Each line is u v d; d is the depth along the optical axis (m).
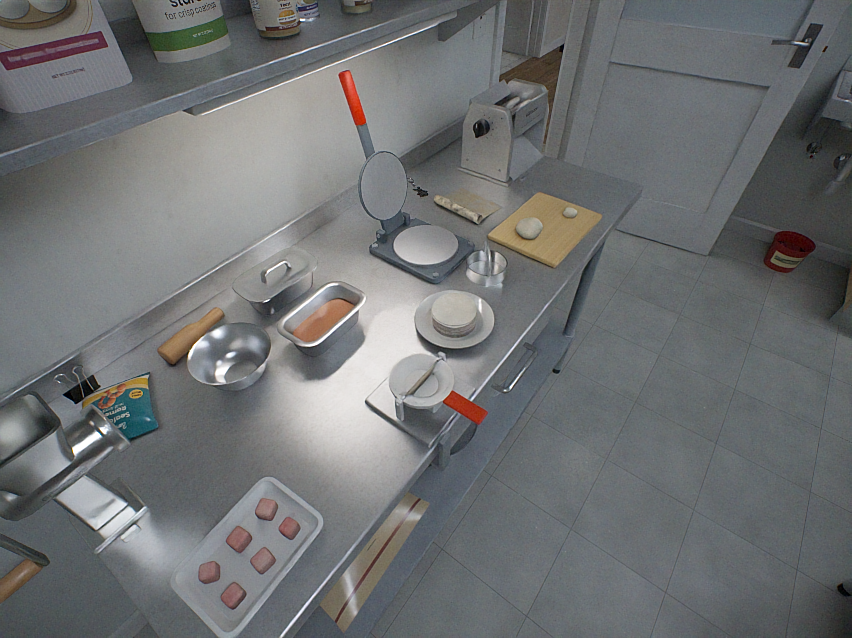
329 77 1.002
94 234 0.757
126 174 0.756
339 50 0.689
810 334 2.039
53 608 1.027
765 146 1.980
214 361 0.840
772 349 1.982
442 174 1.346
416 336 0.902
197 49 0.616
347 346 0.886
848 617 1.296
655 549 1.427
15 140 0.450
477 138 1.260
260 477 0.703
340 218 1.192
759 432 1.705
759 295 2.218
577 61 2.186
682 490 1.556
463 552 1.427
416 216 1.195
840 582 1.357
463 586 1.362
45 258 0.715
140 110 0.508
